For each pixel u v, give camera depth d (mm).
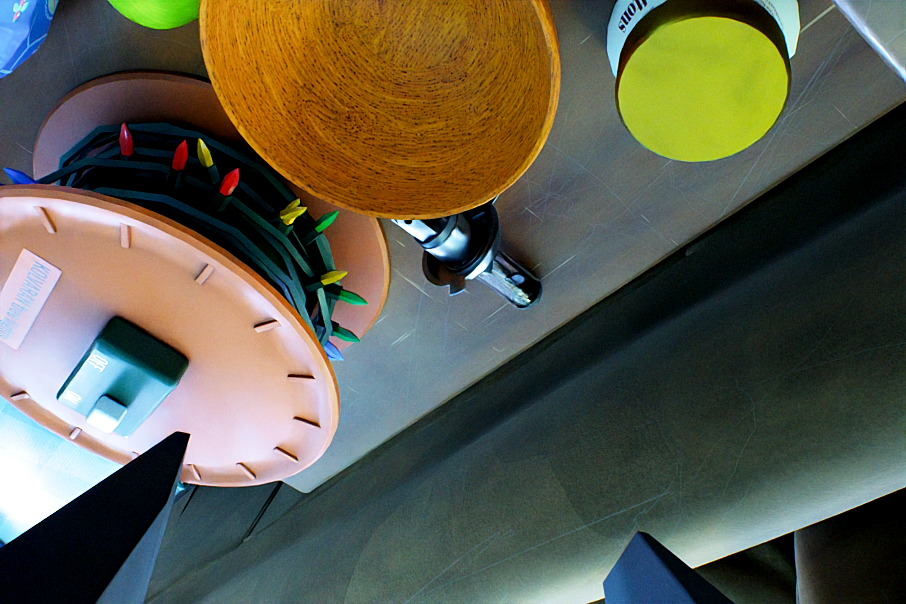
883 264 338
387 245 388
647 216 347
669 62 247
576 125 323
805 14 276
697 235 350
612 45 280
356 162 315
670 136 265
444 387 457
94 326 334
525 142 281
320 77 309
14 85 368
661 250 358
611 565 406
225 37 277
